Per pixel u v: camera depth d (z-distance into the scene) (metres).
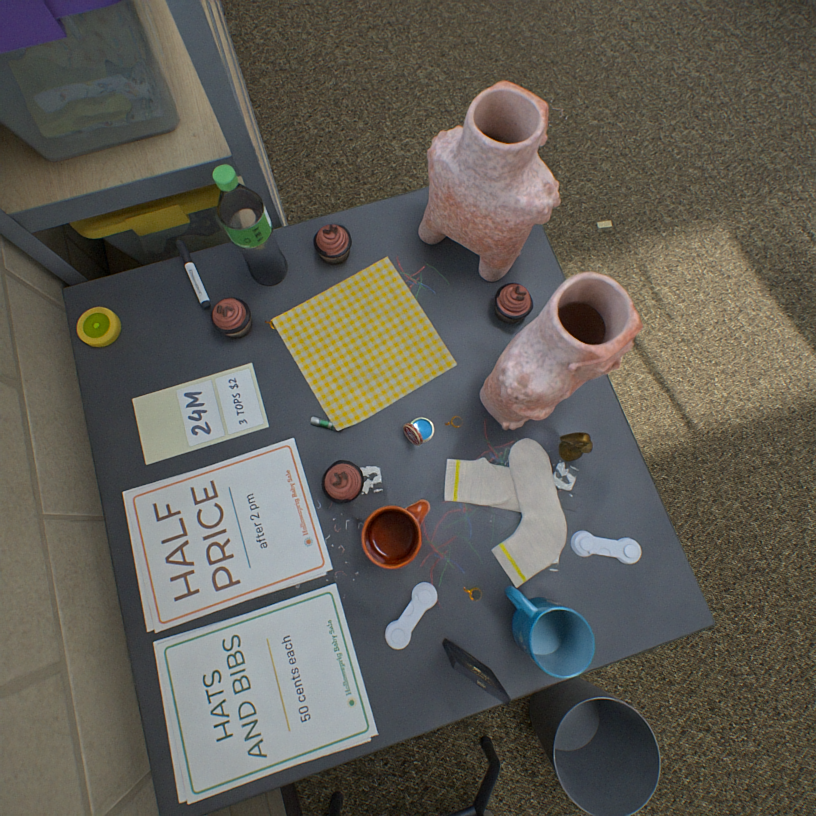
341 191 1.753
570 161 1.792
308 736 0.703
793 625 1.444
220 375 0.824
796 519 1.513
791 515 1.516
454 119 1.827
